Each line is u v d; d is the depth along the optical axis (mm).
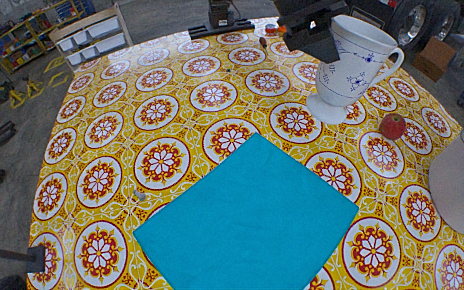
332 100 225
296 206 339
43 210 333
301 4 149
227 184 373
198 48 702
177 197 359
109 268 274
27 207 1093
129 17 3601
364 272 255
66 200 352
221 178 381
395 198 327
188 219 334
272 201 348
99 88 597
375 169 372
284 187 363
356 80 187
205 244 306
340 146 413
